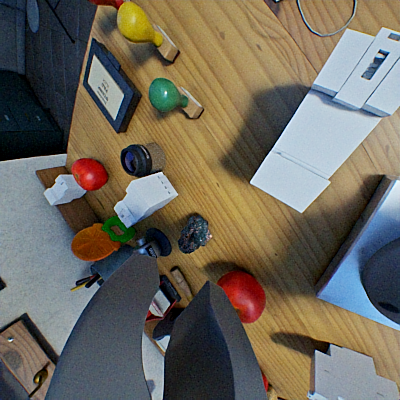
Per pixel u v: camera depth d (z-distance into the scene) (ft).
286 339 0.731
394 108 0.182
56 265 1.085
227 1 0.375
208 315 0.275
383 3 0.248
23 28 5.133
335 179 0.408
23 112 5.498
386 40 0.165
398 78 0.171
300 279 0.573
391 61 0.169
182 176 0.686
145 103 0.641
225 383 0.183
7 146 5.316
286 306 0.655
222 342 0.225
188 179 0.675
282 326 0.712
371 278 0.370
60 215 1.235
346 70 0.194
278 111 0.418
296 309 0.634
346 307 0.464
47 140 6.247
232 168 0.552
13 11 4.624
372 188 0.372
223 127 0.514
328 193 0.429
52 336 0.911
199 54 0.463
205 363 0.236
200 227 0.657
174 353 0.321
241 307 0.553
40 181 1.202
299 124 0.261
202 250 0.802
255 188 0.536
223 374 0.195
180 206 0.764
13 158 5.909
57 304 0.998
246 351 0.220
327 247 0.482
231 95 0.464
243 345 0.228
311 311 0.599
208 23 0.417
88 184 0.873
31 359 0.770
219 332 0.238
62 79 5.058
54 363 0.827
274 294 0.665
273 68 0.386
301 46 0.341
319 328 0.608
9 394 0.682
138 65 0.588
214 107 0.504
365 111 0.214
